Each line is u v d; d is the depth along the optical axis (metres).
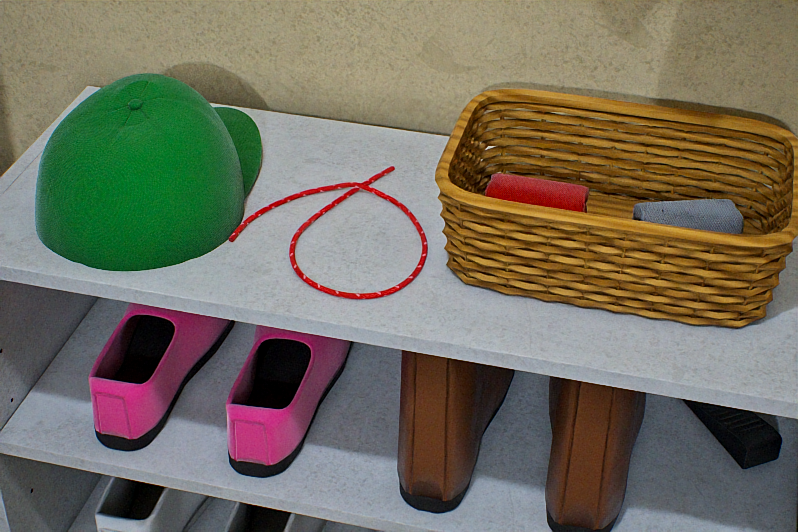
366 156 1.294
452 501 1.212
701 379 1.029
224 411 1.328
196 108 1.161
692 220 1.106
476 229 1.074
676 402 1.346
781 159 1.149
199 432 1.303
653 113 1.176
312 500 1.230
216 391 1.352
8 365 1.298
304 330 1.094
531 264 1.084
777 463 1.276
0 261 1.146
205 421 1.316
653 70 1.252
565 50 1.264
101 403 1.249
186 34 1.362
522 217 1.052
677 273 1.053
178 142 1.134
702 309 1.069
